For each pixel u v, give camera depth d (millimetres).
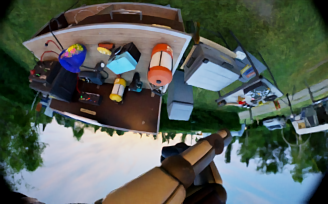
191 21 663
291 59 532
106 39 271
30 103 1395
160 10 448
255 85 434
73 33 212
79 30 208
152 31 250
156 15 485
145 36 269
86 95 512
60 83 356
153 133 552
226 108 3332
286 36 355
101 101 558
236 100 755
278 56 645
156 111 613
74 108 491
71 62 230
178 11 407
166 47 282
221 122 3320
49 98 1886
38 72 243
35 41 157
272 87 420
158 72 241
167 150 71
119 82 525
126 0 518
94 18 248
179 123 2993
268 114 4306
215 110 3712
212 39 840
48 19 386
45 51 243
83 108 510
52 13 354
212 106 3191
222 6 474
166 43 293
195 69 552
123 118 552
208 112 3393
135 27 234
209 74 555
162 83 283
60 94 364
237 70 512
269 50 655
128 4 398
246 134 26113
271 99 578
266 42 587
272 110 3268
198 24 352
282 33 365
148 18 285
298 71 592
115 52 286
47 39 185
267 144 11311
